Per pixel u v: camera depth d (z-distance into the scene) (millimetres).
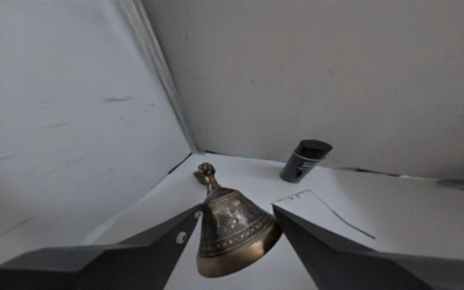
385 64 189
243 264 58
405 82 195
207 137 452
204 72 266
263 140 387
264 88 265
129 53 229
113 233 229
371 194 290
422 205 259
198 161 452
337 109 259
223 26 201
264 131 357
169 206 279
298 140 343
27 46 131
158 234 53
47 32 139
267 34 198
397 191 295
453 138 243
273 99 277
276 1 171
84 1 165
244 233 71
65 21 151
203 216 91
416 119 239
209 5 187
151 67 255
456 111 213
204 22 204
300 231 60
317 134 319
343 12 159
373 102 229
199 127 422
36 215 165
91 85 183
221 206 89
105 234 228
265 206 270
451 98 203
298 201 279
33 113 144
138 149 280
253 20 189
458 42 154
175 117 355
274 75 240
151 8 210
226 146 449
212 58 241
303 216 246
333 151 341
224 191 104
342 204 268
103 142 216
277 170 386
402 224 226
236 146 432
